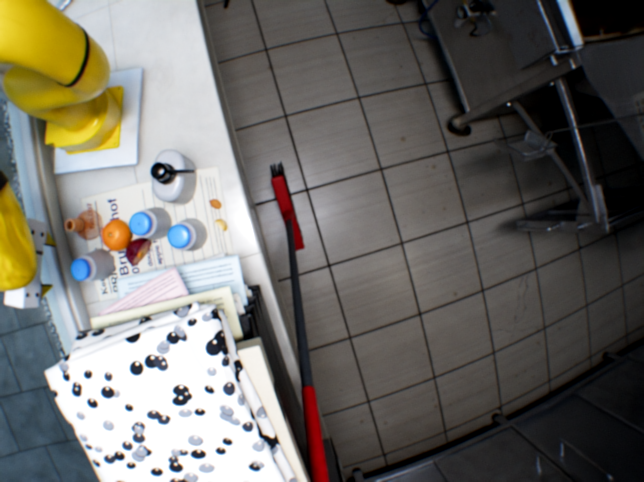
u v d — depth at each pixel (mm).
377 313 1631
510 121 1655
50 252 661
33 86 432
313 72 1567
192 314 376
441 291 1653
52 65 335
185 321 378
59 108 516
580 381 1585
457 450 1495
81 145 653
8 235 324
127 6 711
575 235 1713
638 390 1342
